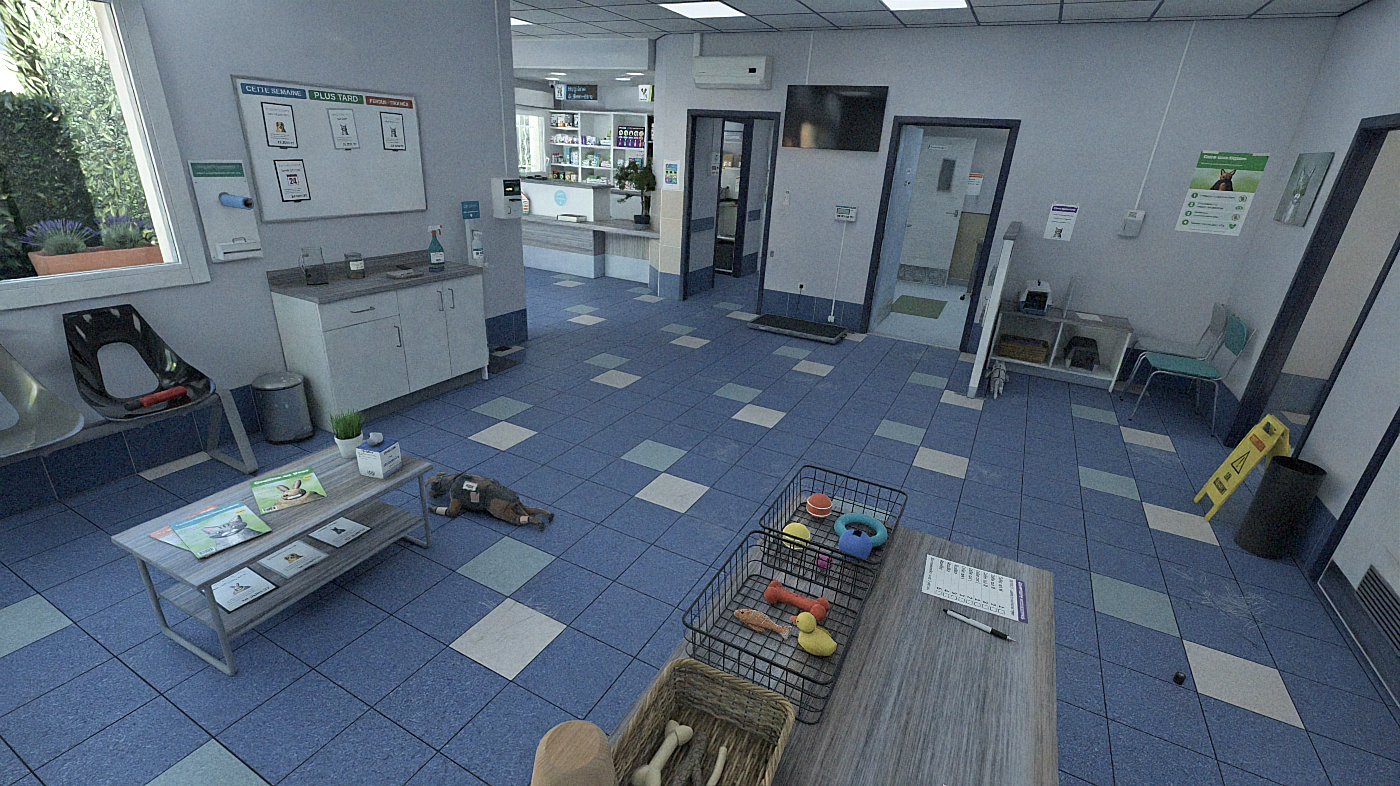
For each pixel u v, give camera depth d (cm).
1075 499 348.6
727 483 343.6
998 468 378.6
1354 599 258.5
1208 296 502.4
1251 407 413.4
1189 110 472.3
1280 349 396.7
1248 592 279.0
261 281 352.1
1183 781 190.5
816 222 633.7
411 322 394.7
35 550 260.0
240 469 326.6
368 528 257.7
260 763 179.5
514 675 213.7
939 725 102.2
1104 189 512.5
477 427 391.3
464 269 424.7
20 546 261.8
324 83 358.1
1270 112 451.8
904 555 145.2
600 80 849.0
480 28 443.1
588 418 413.2
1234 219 479.8
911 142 611.3
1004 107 527.2
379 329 375.5
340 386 361.3
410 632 229.3
